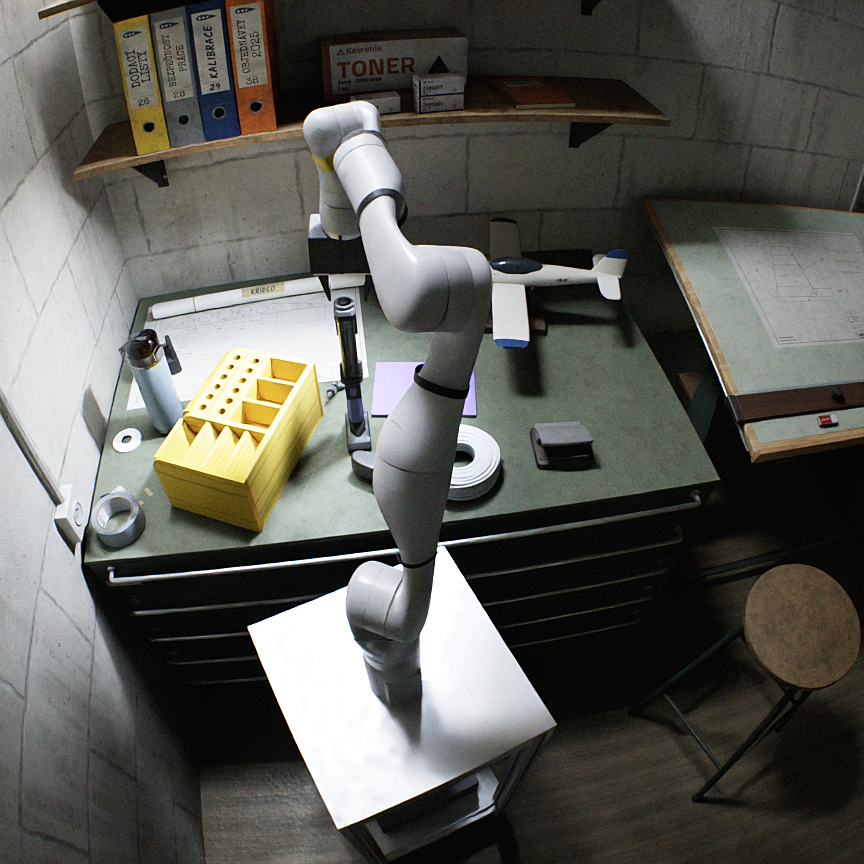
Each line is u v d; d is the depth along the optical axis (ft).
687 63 4.923
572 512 4.447
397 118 4.184
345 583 4.658
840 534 7.102
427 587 2.764
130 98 3.673
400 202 2.408
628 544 4.917
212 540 4.160
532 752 3.704
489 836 5.343
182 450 4.197
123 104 4.485
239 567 4.152
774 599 4.459
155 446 4.690
